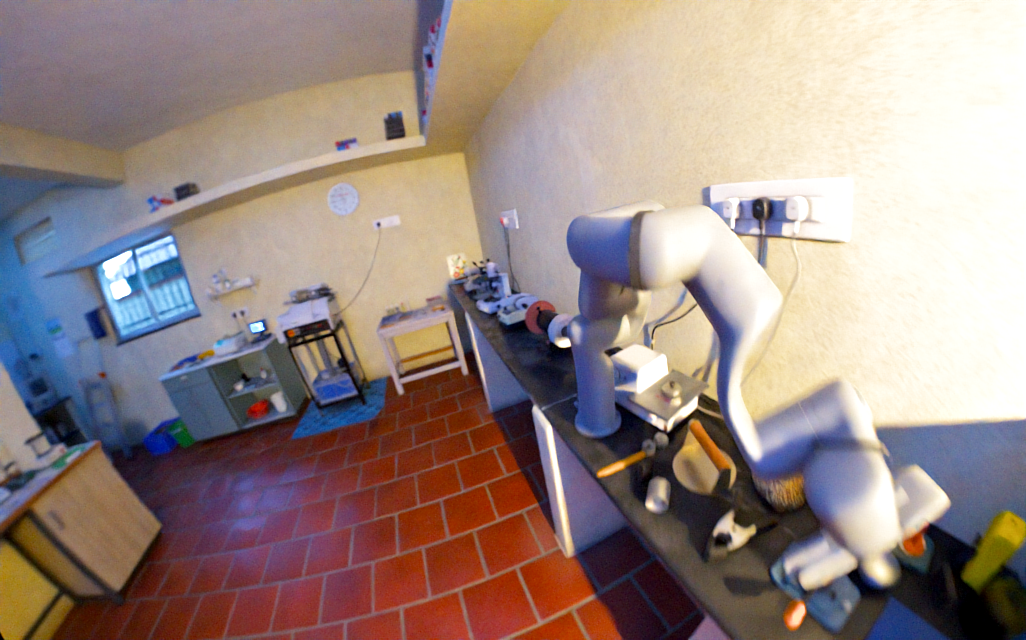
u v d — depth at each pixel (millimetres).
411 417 2221
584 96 880
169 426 1858
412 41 1855
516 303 1516
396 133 2146
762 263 521
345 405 2498
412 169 2584
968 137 146
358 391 2410
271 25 1136
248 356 2350
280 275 2342
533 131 1292
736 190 521
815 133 343
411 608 874
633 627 728
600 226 334
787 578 271
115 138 1165
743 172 499
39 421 1118
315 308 2152
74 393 1452
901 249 271
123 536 724
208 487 1458
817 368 445
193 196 1551
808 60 300
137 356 1810
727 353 271
